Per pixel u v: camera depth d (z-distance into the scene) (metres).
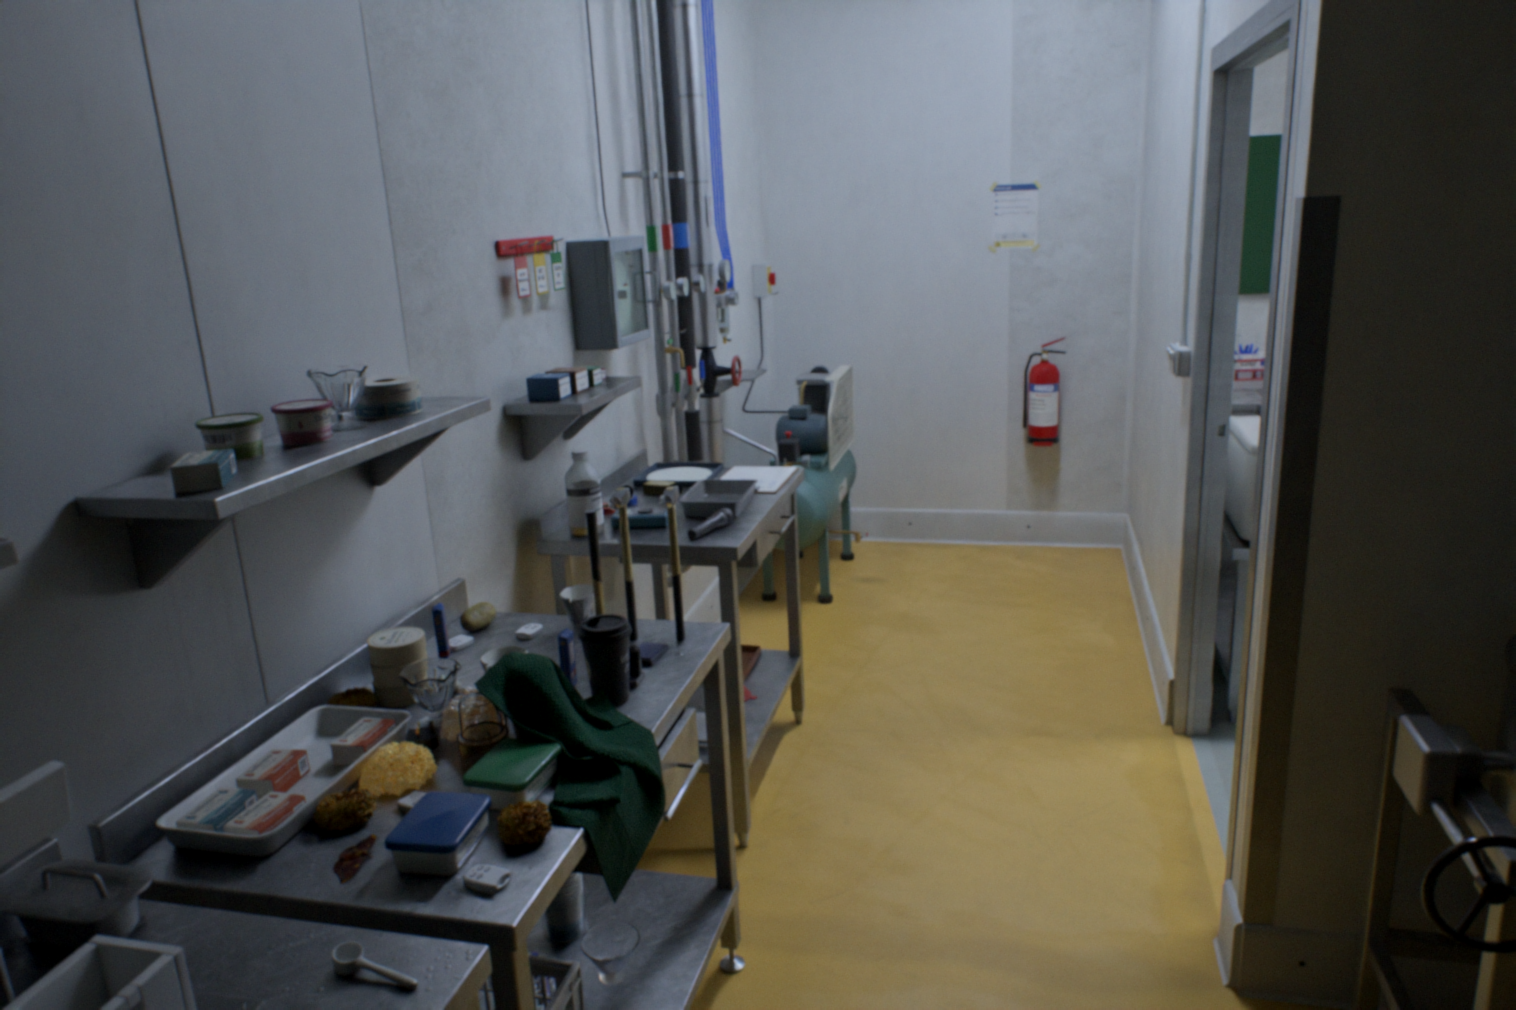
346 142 2.133
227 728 1.847
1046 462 5.366
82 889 1.363
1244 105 2.981
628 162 3.604
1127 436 5.235
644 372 3.790
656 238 3.583
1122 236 4.999
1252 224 3.218
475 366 2.643
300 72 1.997
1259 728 2.227
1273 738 2.226
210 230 1.787
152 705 1.687
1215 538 3.318
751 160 5.149
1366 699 2.161
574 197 3.189
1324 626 2.142
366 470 2.218
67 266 1.524
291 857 1.552
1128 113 4.853
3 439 1.435
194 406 1.760
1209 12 3.079
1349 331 1.987
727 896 2.451
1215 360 3.167
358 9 2.163
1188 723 3.485
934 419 5.443
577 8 3.184
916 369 5.396
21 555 1.463
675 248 3.864
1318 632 2.148
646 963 2.246
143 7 1.645
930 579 5.053
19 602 1.462
